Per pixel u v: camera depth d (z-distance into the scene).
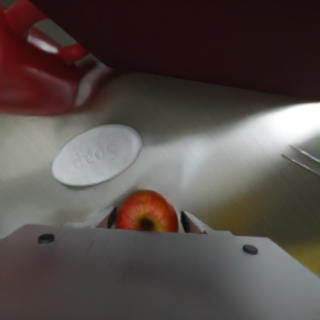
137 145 0.191
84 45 0.154
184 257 0.081
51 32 0.212
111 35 0.125
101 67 0.214
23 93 0.151
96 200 0.237
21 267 0.067
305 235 0.224
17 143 0.234
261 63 0.129
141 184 0.230
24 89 0.149
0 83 0.129
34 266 0.068
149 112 0.217
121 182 0.231
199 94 0.211
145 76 0.212
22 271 0.065
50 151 0.232
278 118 0.208
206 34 0.103
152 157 0.224
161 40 0.120
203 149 0.219
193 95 0.211
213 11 0.082
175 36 0.111
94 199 0.237
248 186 0.221
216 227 0.231
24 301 0.054
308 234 0.224
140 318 0.051
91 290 0.059
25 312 0.051
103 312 0.052
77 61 0.215
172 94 0.213
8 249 0.077
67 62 0.193
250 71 0.148
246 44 0.106
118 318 0.050
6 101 0.144
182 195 0.228
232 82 0.188
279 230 0.226
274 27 0.086
